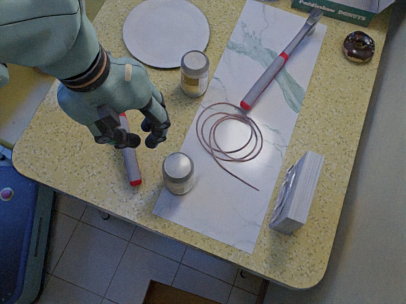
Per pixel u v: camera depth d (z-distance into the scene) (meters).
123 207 0.813
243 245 0.795
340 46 0.995
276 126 0.900
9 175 1.318
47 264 1.465
